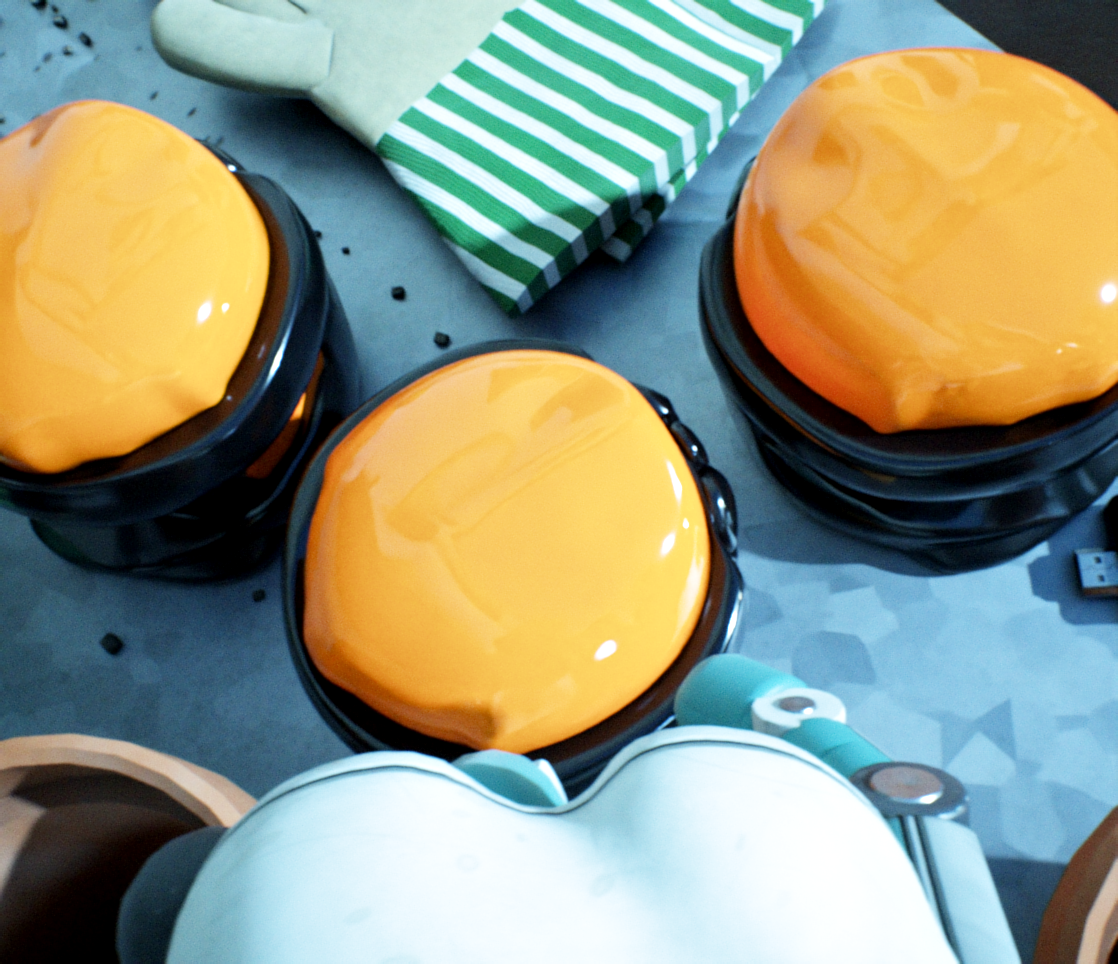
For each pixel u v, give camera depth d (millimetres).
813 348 316
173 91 487
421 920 110
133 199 349
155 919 135
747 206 332
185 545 398
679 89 410
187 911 124
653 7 423
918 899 123
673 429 333
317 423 399
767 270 323
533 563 295
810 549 386
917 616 374
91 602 420
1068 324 299
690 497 305
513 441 306
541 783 159
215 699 402
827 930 112
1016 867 348
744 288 331
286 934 112
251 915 115
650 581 297
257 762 392
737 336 339
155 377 341
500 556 296
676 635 304
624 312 424
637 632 296
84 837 317
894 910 118
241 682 402
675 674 312
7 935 329
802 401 329
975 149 310
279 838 120
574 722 300
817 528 388
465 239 409
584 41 424
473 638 293
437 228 413
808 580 383
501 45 429
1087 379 305
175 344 341
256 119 476
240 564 405
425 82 429
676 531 301
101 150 355
